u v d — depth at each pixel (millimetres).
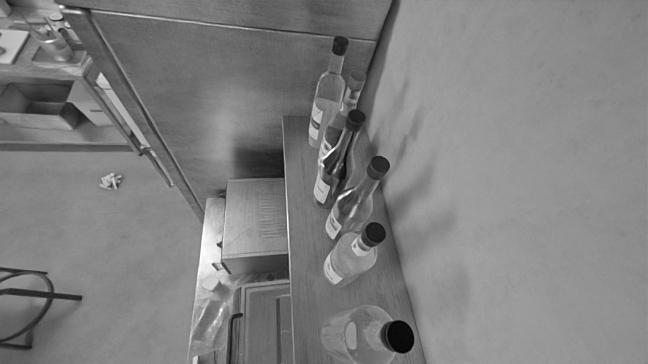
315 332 553
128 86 771
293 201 696
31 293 1455
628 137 240
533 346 331
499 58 370
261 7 628
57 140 2089
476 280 420
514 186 351
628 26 239
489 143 390
